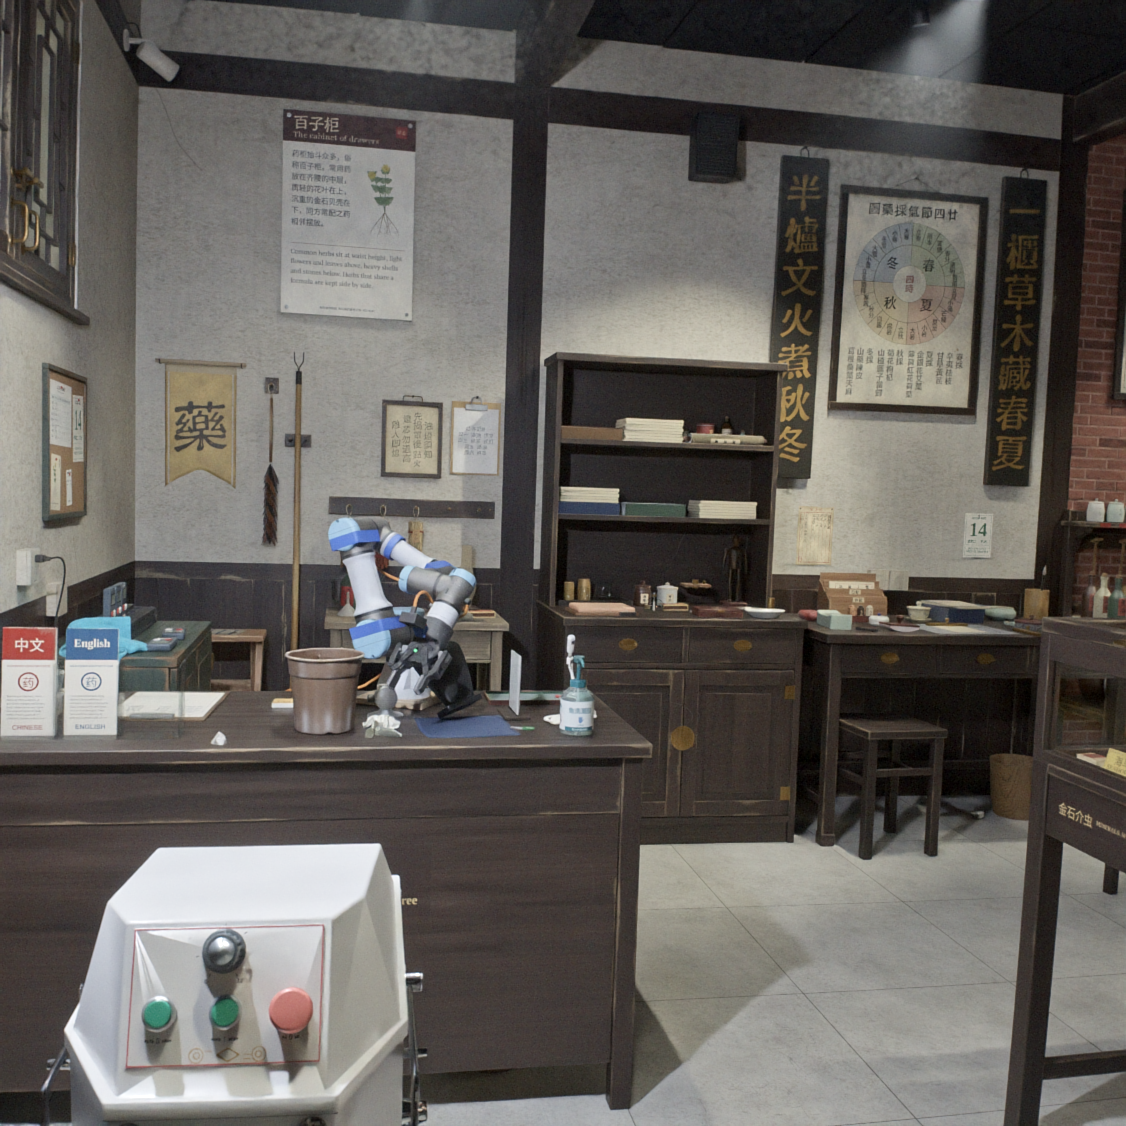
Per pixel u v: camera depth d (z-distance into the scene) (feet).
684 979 9.870
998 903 12.002
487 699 8.798
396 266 14.244
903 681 16.059
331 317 14.241
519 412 14.754
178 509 14.098
